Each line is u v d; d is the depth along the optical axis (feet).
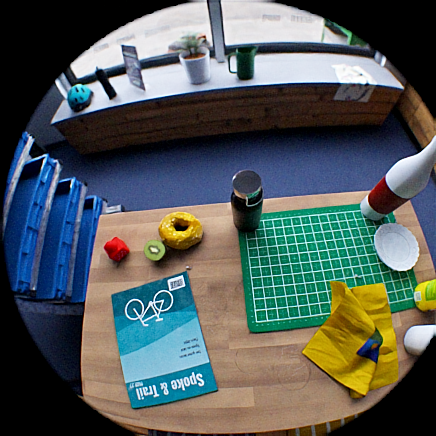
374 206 1.568
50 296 2.302
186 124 4.855
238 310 1.529
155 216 1.900
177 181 5.018
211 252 1.723
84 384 1.350
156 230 1.841
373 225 1.703
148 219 1.892
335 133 5.311
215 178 4.972
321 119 4.909
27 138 2.060
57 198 3.171
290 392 1.281
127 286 1.656
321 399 1.241
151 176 5.143
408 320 1.383
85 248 3.424
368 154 4.970
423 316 1.376
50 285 2.573
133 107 4.251
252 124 4.996
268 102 4.426
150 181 5.082
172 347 1.438
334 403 1.219
